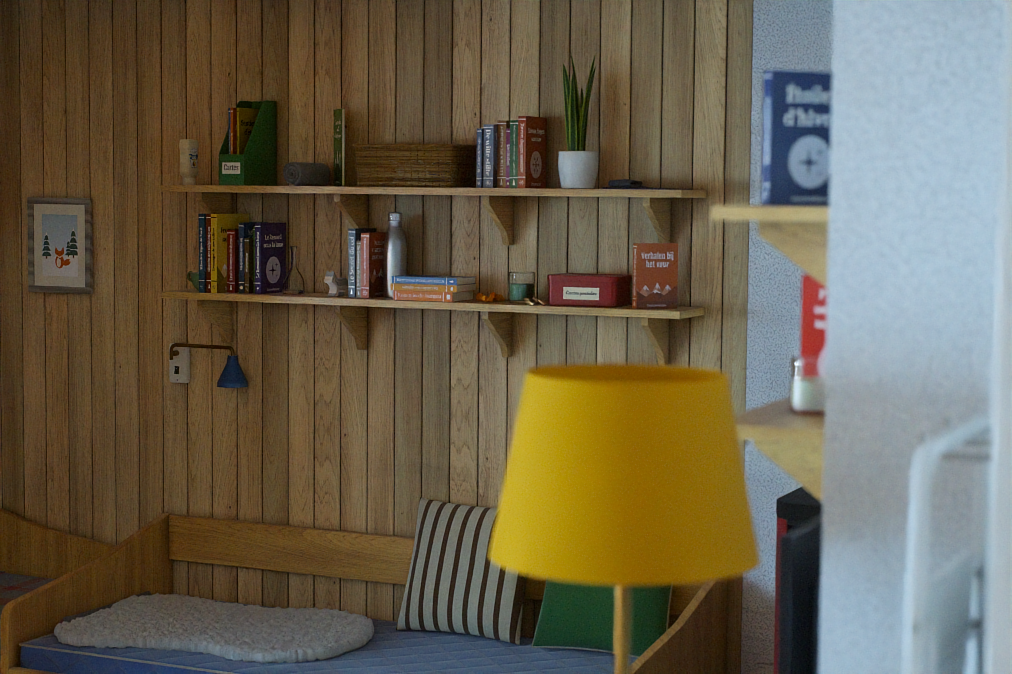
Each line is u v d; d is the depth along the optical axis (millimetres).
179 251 6311
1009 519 2099
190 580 6382
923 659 2243
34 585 6352
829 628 2799
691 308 5479
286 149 6109
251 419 6235
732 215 2945
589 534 2508
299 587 6200
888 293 2728
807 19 5353
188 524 6333
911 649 2218
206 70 6218
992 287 2665
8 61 6560
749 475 5517
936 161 2686
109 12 6366
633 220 5617
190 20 6232
